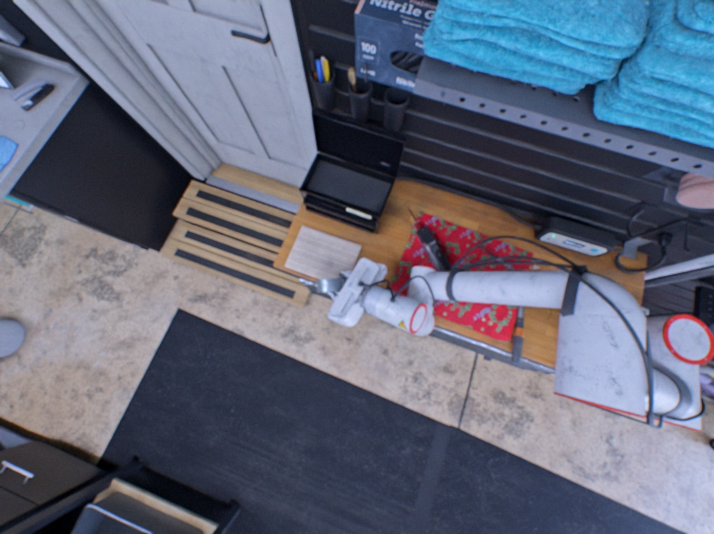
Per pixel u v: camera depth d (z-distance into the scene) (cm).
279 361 177.9
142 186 167.5
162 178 178.7
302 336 182.0
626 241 96.4
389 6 51.2
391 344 180.4
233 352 179.4
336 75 74.6
